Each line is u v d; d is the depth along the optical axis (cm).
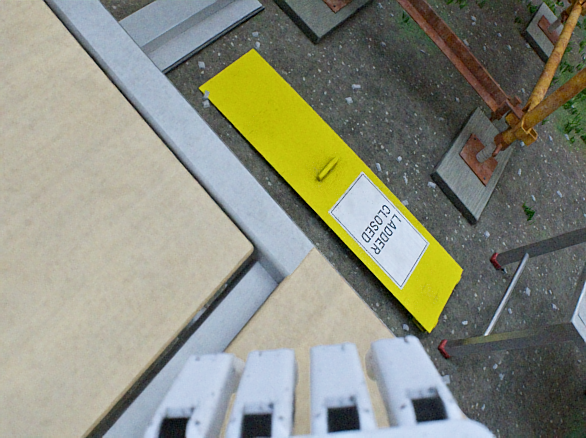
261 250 28.6
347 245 142.8
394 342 15.4
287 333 27.0
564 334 112.9
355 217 147.7
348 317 29.0
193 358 15.2
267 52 162.0
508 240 180.5
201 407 11.9
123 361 22.8
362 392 11.9
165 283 25.1
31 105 25.2
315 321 28.0
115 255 24.5
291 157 147.5
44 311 22.0
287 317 27.4
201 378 13.6
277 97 154.8
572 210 207.8
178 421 11.3
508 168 196.4
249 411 11.9
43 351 21.4
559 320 178.1
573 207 209.0
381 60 185.4
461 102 198.1
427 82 192.8
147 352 23.5
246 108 148.4
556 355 170.8
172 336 24.4
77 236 24.0
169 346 115.3
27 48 26.3
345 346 15.0
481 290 165.1
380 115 173.9
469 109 198.8
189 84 144.3
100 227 24.7
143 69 29.2
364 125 168.7
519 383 158.0
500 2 248.4
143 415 23.6
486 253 172.6
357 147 163.6
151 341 23.8
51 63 26.6
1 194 23.0
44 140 24.9
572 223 204.2
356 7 184.6
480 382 150.9
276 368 13.9
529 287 176.7
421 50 198.0
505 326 164.2
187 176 27.8
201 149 29.0
